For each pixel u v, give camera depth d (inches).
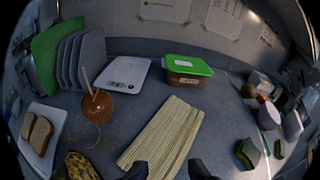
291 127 8.28
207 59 19.31
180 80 13.30
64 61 8.52
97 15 12.78
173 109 11.13
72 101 9.67
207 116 11.48
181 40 17.67
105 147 7.33
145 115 10.47
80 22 10.57
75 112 8.82
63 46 8.63
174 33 16.72
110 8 12.38
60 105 8.72
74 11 10.47
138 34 16.68
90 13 12.07
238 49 17.84
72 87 10.75
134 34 16.62
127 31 16.07
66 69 9.24
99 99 7.54
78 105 9.54
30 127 3.89
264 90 17.14
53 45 6.71
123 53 18.26
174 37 17.28
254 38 15.07
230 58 18.69
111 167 6.25
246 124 11.17
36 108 6.34
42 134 4.59
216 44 17.74
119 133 8.58
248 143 7.97
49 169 3.03
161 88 13.71
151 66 17.25
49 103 8.23
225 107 12.97
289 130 8.66
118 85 11.90
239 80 19.88
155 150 7.79
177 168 6.88
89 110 6.90
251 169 6.07
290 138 7.50
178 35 16.98
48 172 2.71
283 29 9.63
